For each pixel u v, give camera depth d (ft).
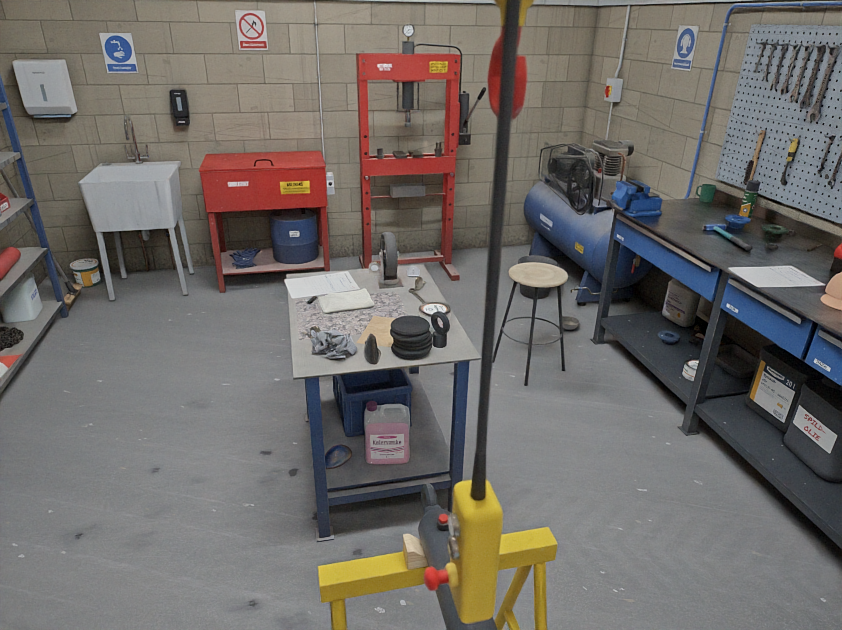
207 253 15.832
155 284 14.862
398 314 7.812
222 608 6.777
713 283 8.774
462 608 2.557
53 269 12.670
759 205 10.580
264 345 12.190
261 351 11.971
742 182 10.882
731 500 8.419
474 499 2.380
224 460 9.028
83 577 7.124
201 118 14.348
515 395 10.695
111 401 10.359
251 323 13.052
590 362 11.762
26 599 6.847
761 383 9.102
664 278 13.535
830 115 9.030
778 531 7.917
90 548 7.511
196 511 8.094
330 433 8.529
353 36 14.287
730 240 9.460
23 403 10.271
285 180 13.541
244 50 13.908
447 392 10.751
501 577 7.205
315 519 7.995
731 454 9.316
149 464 8.925
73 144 13.989
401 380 8.802
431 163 14.555
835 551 7.630
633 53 13.939
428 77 13.646
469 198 16.782
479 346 12.275
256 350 12.004
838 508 7.480
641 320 12.103
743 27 10.632
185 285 14.180
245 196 13.502
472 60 15.140
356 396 8.148
